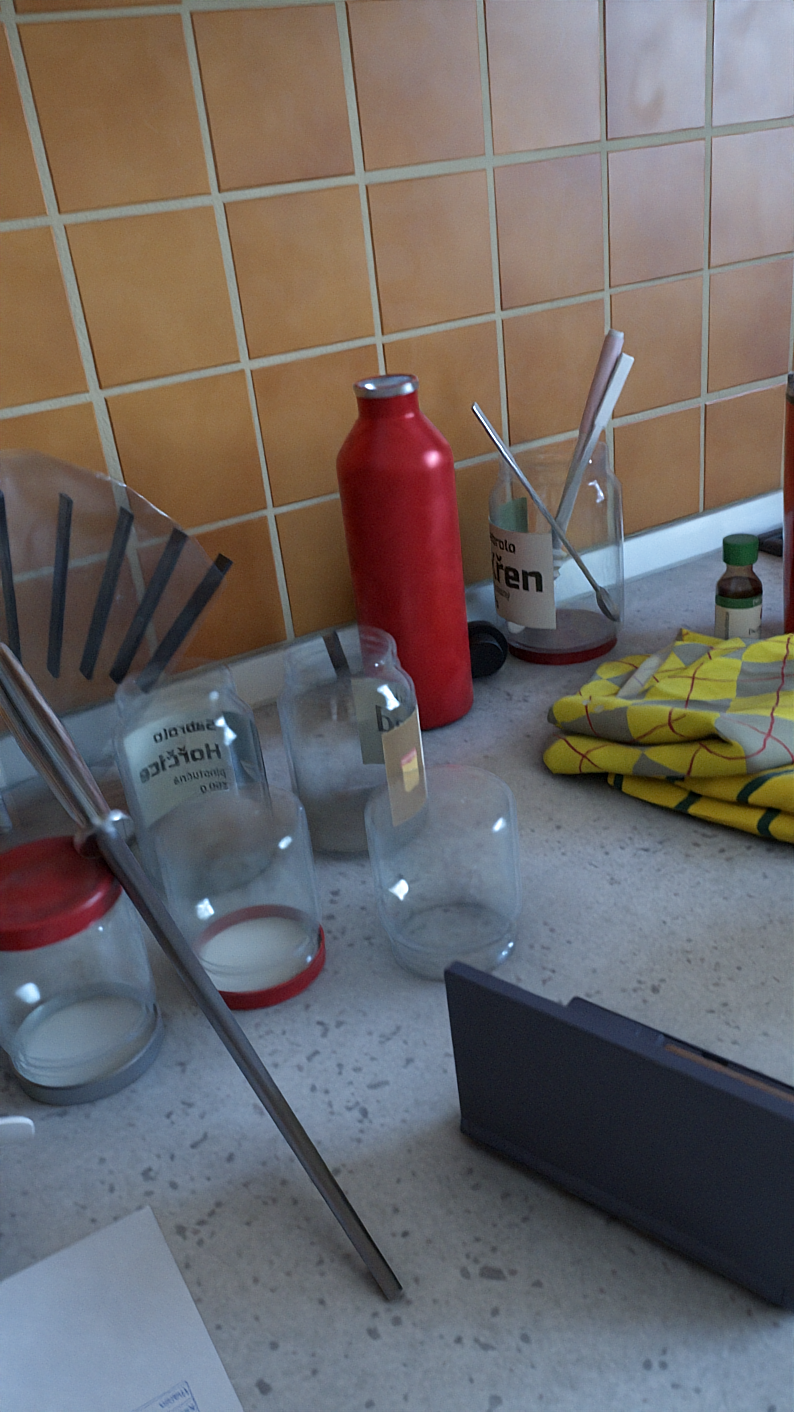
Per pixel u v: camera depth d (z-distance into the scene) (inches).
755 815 23.05
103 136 25.00
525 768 26.74
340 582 32.18
